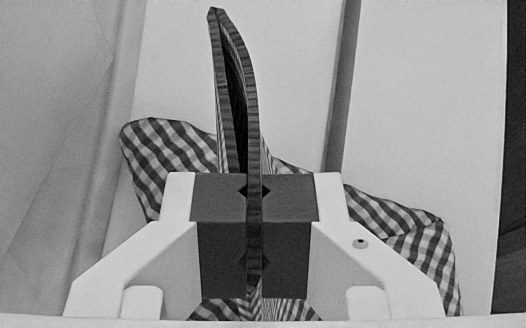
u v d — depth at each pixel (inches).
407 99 11.13
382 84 11.18
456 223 10.61
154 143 9.77
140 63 10.84
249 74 5.87
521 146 19.19
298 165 10.51
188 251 4.37
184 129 9.85
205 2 11.18
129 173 10.36
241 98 6.88
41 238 9.99
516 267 20.99
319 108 10.80
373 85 11.17
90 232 10.06
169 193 4.63
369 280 3.94
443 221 10.15
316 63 10.97
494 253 10.62
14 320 3.11
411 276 3.87
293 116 10.71
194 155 9.79
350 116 11.00
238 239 4.47
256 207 4.94
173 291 4.33
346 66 11.66
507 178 20.01
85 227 10.07
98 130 10.48
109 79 10.71
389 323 3.18
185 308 4.54
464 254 10.48
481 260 10.47
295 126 10.67
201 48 10.95
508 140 20.43
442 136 10.99
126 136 9.90
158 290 3.74
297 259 4.57
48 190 10.19
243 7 11.18
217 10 6.46
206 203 4.55
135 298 3.67
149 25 11.03
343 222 4.38
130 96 10.65
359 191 10.51
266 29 11.09
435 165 10.85
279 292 4.74
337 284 4.29
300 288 4.72
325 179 4.81
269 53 10.98
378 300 3.69
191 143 9.83
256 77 10.86
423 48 11.39
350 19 12.01
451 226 10.59
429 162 10.86
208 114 10.66
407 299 3.70
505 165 20.38
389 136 10.94
